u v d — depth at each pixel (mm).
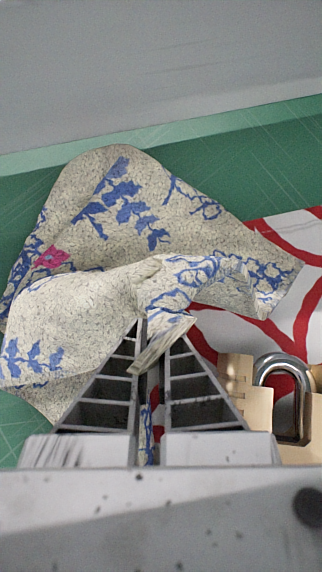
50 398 175
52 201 196
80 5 132
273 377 192
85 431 96
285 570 55
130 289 137
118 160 188
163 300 129
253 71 184
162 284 127
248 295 148
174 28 150
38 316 153
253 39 165
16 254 207
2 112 171
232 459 85
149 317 128
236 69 180
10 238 209
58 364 155
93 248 186
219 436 90
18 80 156
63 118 184
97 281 141
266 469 67
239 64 177
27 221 212
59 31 140
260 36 164
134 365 112
